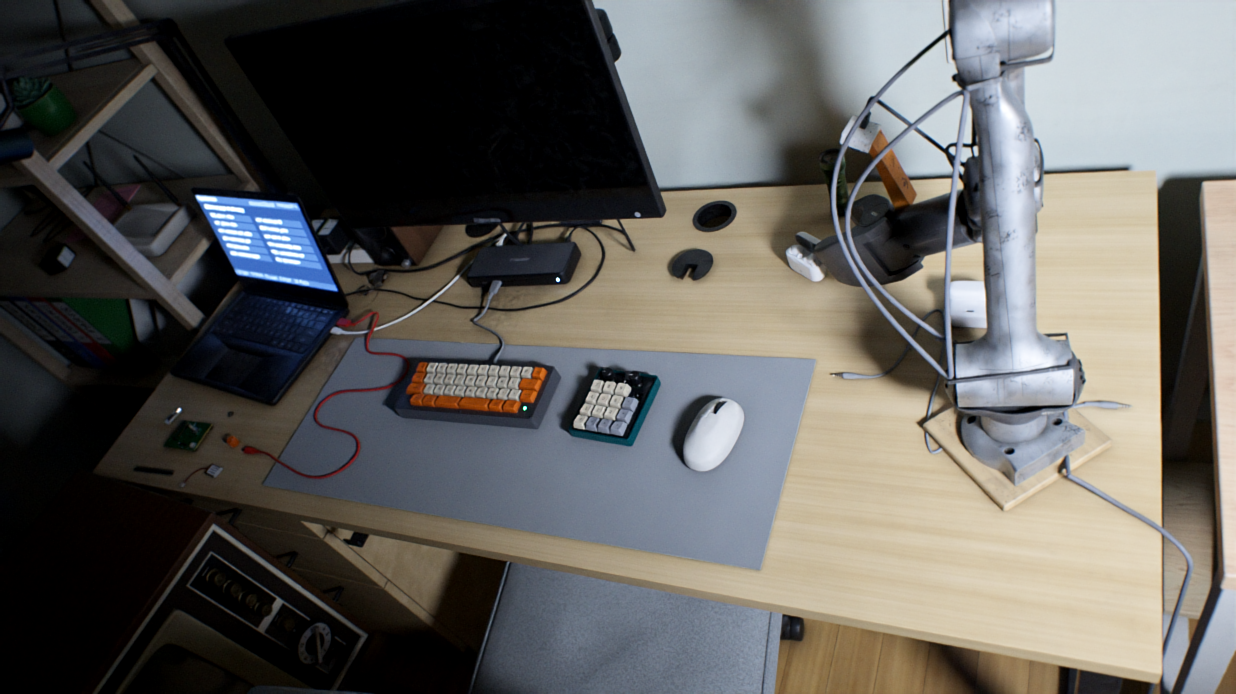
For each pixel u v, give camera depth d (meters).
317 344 1.484
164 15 1.579
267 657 1.325
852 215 1.111
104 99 1.580
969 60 0.676
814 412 1.050
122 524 1.259
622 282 1.327
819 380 1.078
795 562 0.934
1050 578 0.829
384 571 1.554
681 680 1.179
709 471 1.045
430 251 1.567
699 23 1.224
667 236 1.359
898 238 1.004
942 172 1.289
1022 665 1.467
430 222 1.243
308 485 1.279
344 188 1.254
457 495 1.163
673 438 1.097
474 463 1.190
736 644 1.190
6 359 2.229
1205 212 1.034
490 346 1.335
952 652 1.521
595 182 1.068
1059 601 0.813
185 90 1.683
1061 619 0.802
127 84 1.590
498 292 1.419
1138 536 0.824
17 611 1.217
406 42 1.005
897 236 1.005
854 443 1.002
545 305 1.353
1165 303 1.343
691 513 1.016
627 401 1.126
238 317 1.632
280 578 1.328
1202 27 0.999
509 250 1.435
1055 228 1.099
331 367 1.449
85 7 1.634
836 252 1.068
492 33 0.952
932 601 0.855
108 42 1.410
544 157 1.066
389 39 1.011
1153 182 1.090
